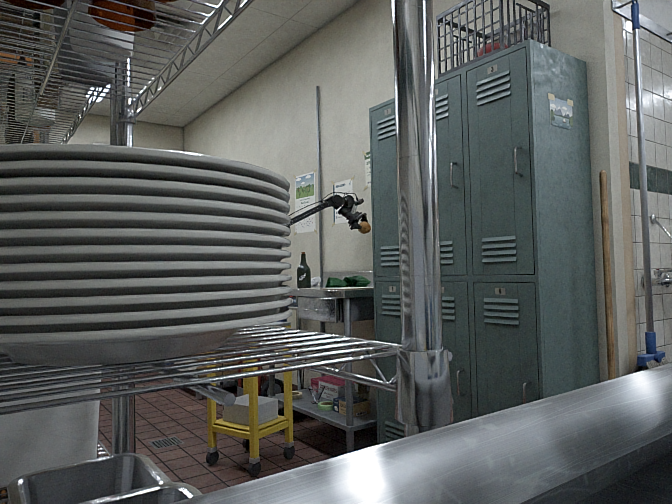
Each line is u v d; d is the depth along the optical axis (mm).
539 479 203
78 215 242
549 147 1851
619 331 1940
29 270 239
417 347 297
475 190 2003
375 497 158
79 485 669
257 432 2514
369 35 3147
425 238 299
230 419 2665
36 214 240
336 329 3420
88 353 279
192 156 267
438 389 292
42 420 939
